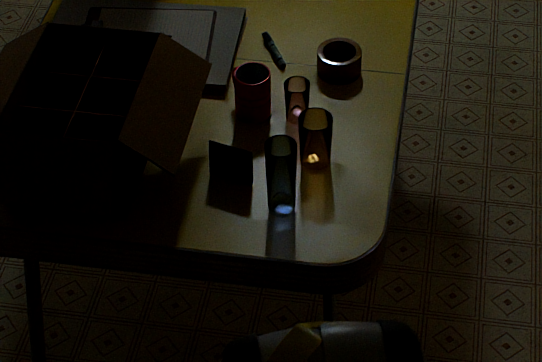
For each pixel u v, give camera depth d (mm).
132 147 2446
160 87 2599
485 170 3869
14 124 2585
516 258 3581
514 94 4153
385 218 2534
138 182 2618
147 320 3427
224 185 2617
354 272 2462
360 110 2798
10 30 4483
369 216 2539
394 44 2986
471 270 3548
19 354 3344
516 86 4185
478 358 3306
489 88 4180
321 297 3480
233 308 3455
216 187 2613
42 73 2678
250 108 2744
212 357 3324
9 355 3342
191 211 2559
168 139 2514
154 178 2638
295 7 3111
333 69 2849
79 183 2460
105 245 2503
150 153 2463
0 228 2530
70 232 2519
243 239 2495
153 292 3505
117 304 3474
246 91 2721
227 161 2607
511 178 3839
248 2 3131
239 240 2493
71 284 3534
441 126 4034
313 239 2492
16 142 2471
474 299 3465
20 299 3494
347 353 1237
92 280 3544
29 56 2654
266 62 2940
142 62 2765
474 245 3623
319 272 2447
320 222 2528
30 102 2669
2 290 3521
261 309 3450
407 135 4003
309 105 2815
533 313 3422
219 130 2754
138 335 3387
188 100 2620
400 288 3501
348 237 2494
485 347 3334
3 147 2477
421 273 3543
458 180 3836
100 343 3368
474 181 3832
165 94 2594
